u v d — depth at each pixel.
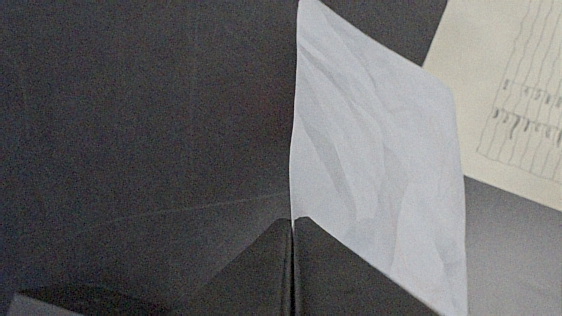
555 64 0.337
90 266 0.351
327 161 0.174
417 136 0.272
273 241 0.112
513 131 0.331
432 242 0.250
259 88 0.367
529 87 0.336
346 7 0.373
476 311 0.307
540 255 0.310
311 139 0.164
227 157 0.357
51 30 0.407
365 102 0.243
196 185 0.355
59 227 0.362
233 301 0.074
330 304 0.069
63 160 0.376
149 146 0.368
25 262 0.359
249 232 0.341
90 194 0.365
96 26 0.402
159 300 0.338
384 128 0.247
